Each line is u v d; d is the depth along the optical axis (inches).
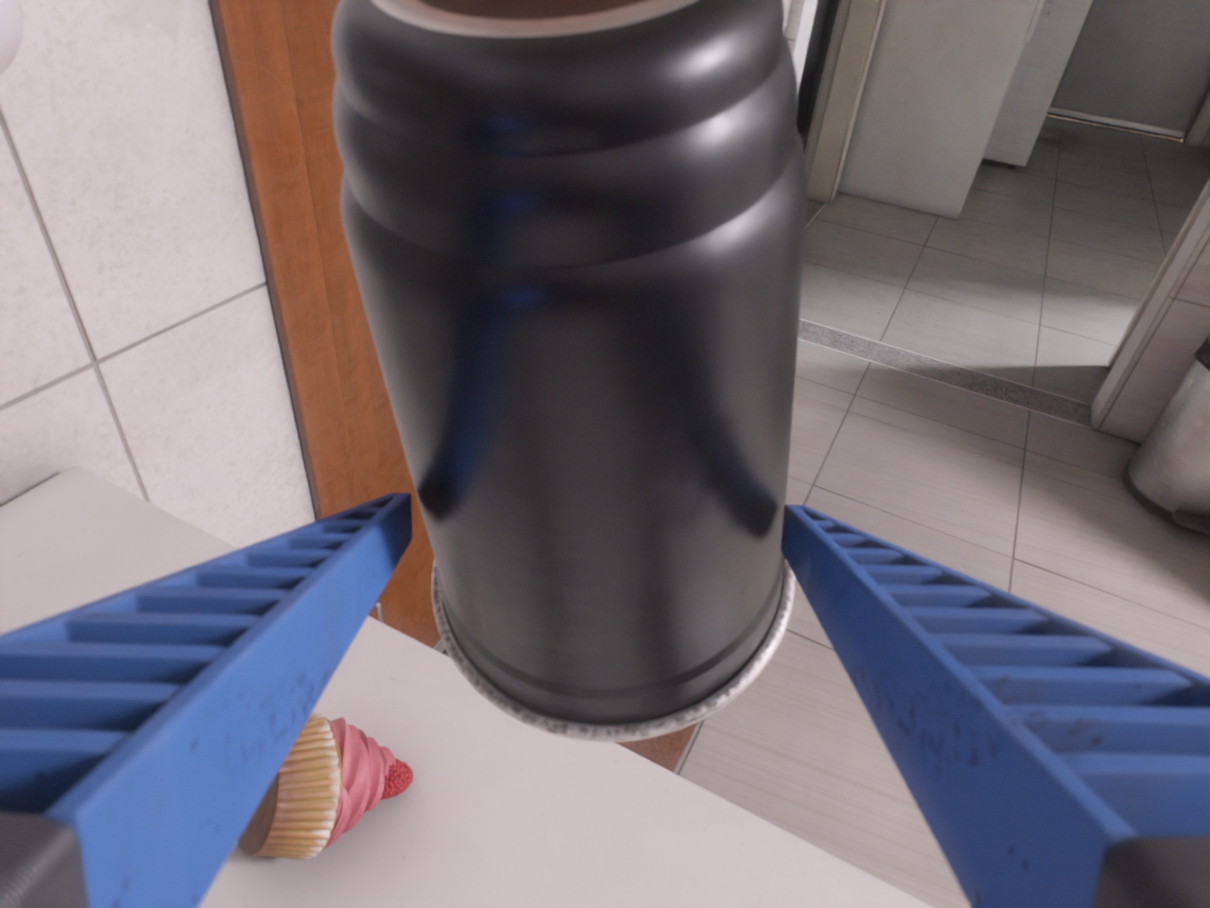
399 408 5.06
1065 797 2.47
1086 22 185.31
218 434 28.93
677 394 4.28
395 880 14.83
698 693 6.87
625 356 3.98
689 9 3.36
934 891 43.91
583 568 5.25
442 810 15.96
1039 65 145.72
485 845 15.48
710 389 4.38
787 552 6.05
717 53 3.38
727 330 4.17
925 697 3.51
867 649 4.25
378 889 14.68
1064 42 142.31
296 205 27.97
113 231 22.75
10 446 22.19
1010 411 84.77
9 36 7.58
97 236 22.38
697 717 6.90
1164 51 181.58
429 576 47.92
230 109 24.84
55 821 2.19
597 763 17.05
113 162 22.08
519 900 14.73
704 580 5.71
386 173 3.66
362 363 35.14
